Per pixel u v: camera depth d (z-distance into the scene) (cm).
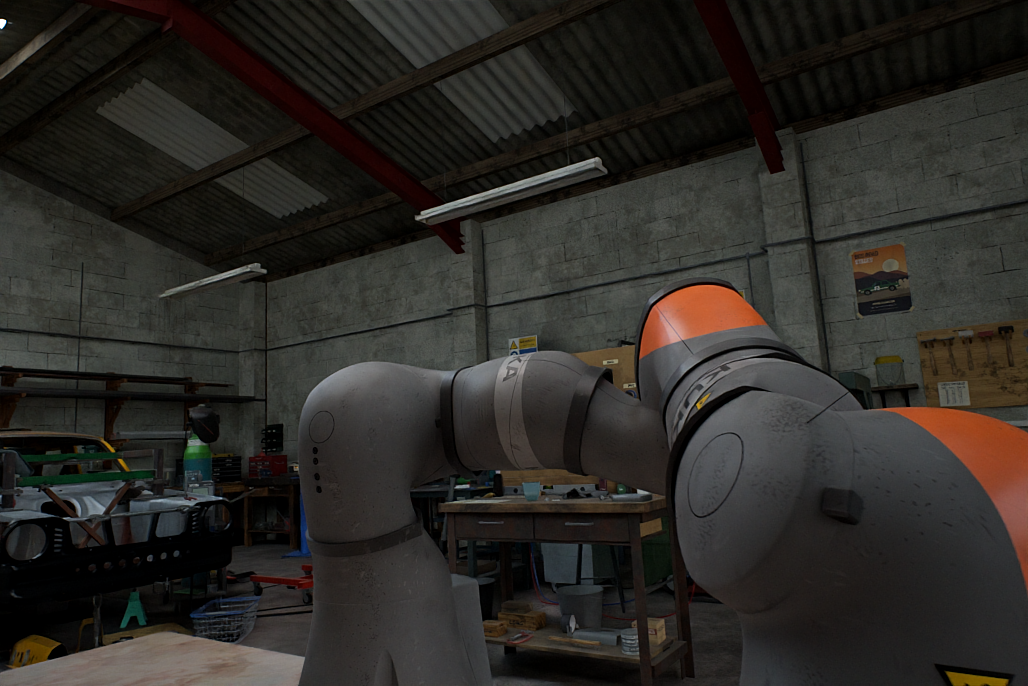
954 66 592.1
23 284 847.1
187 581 585.4
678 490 35.7
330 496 78.4
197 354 1027.8
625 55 613.6
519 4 568.1
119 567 425.1
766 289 664.1
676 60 611.0
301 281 1053.1
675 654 317.2
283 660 113.0
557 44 608.8
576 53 613.6
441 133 734.8
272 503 1039.2
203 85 699.1
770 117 642.6
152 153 820.7
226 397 1008.5
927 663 25.2
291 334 1053.8
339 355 989.5
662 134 706.6
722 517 29.9
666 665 307.3
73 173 874.1
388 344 937.4
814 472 27.6
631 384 366.8
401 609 78.5
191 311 1028.9
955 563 25.9
